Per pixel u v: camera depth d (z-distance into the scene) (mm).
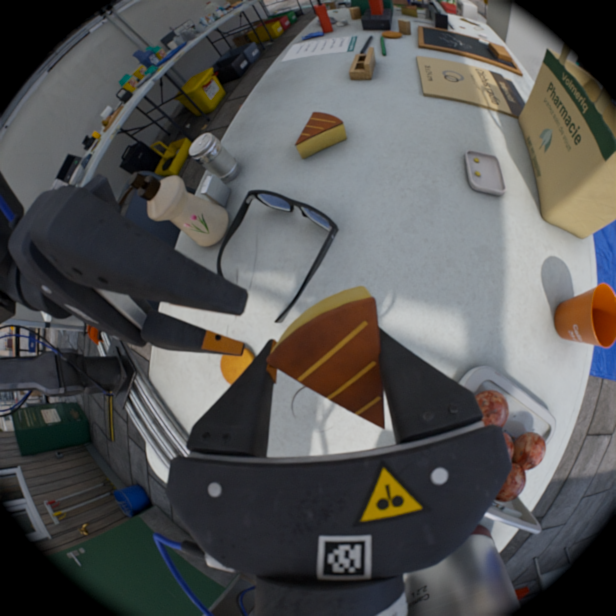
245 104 400
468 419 69
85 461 1350
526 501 162
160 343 136
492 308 230
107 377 330
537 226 214
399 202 278
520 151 223
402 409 81
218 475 67
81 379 273
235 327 325
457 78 255
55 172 881
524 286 218
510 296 224
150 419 341
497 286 231
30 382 170
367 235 286
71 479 995
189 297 66
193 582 692
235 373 303
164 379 360
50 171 828
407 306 263
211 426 92
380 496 53
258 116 378
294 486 61
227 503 58
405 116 288
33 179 696
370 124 304
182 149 1460
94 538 542
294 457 81
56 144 757
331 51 361
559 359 188
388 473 58
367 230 287
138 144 1327
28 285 63
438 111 271
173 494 61
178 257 65
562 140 121
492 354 224
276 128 357
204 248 361
